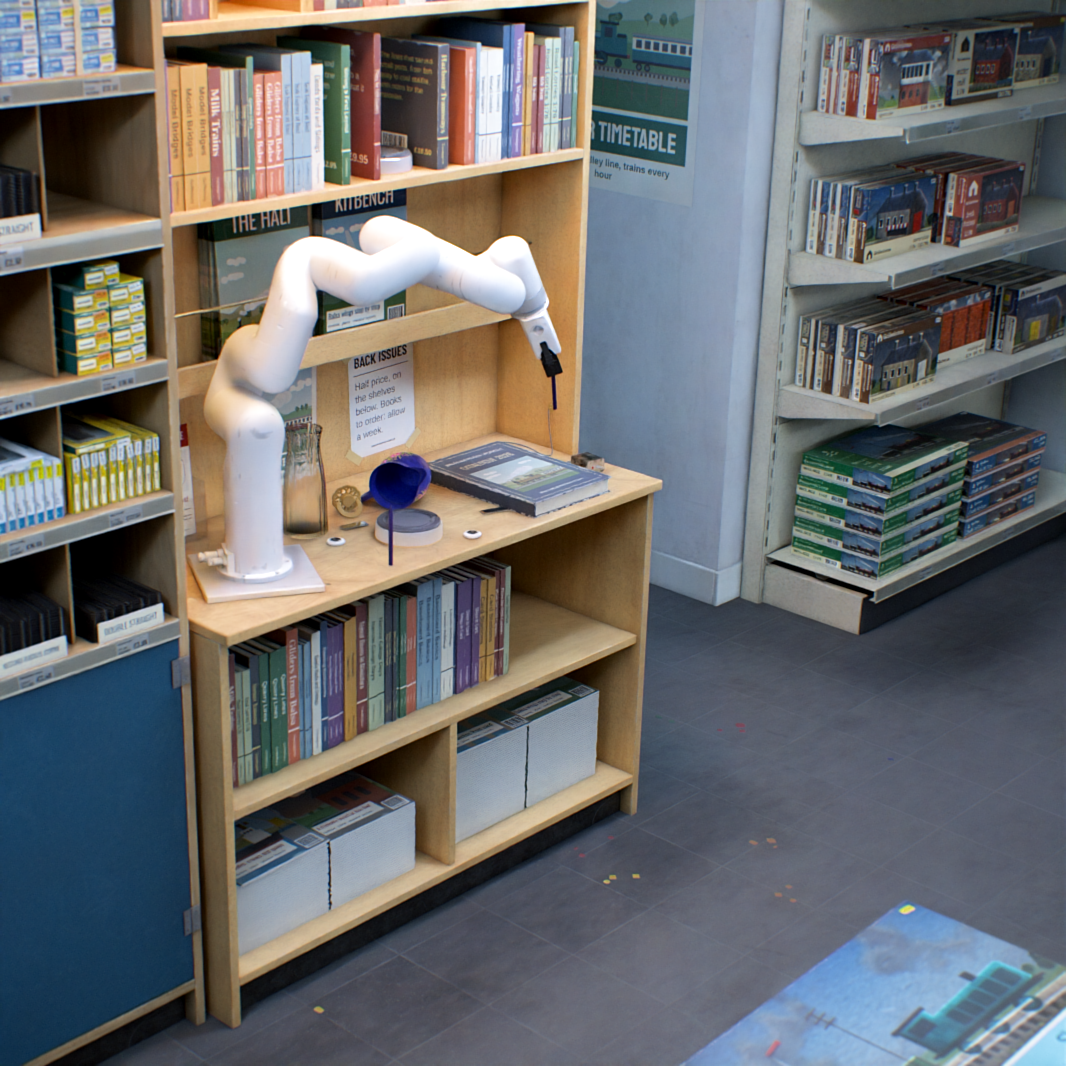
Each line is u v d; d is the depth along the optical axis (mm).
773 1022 2331
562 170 3722
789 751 4353
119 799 3060
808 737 4420
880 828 4036
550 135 3617
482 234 3839
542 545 4031
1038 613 5132
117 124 2818
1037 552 5552
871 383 4794
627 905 3732
